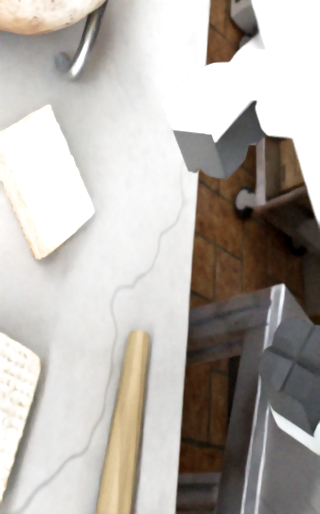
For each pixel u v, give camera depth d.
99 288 0.236
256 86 0.082
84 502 0.197
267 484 0.448
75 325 0.219
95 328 0.227
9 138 0.207
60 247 0.226
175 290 0.275
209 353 0.617
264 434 0.468
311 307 1.960
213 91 0.092
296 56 0.062
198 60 0.372
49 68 0.255
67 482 0.194
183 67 0.353
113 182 0.265
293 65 0.063
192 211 0.309
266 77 0.079
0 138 0.207
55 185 0.218
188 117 0.103
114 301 0.240
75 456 0.200
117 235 0.255
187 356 0.637
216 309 0.623
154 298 0.261
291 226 1.812
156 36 0.339
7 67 0.235
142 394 0.220
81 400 0.210
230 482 0.461
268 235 1.933
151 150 0.297
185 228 0.298
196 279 1.523
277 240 1.974
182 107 0.103
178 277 0.280
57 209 0.215
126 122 0.288
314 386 0.118
